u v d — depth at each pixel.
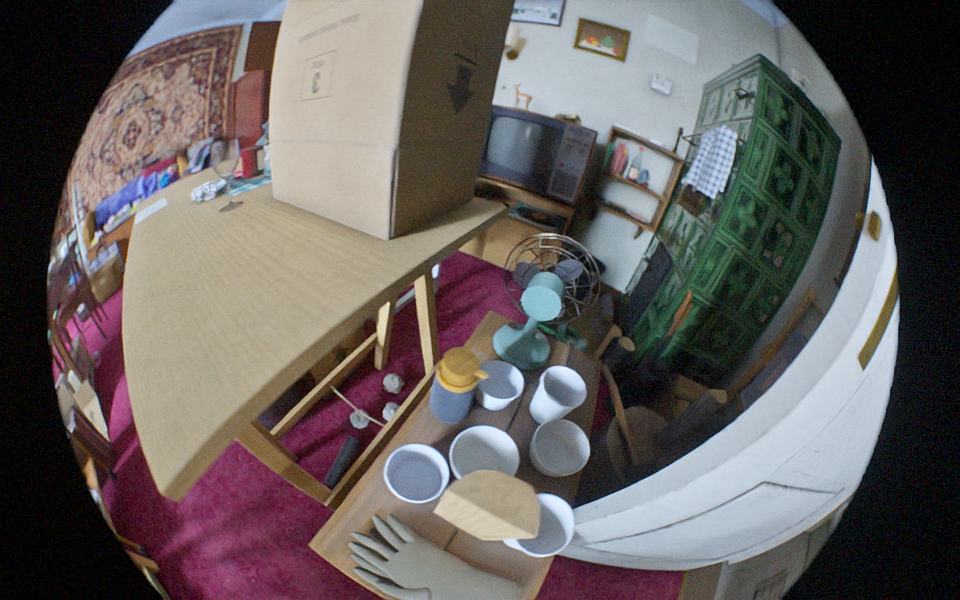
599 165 1.308
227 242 0.285
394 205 0.323
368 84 0.231
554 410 0.457
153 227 0.283
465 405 0.433
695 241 0.806
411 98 0.243
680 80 0.837
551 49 1.099
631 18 0.712
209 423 0.113
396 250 0.335
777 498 0.107
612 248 1.677
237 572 0.244
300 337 0.199
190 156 1.769
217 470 0.496
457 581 0.235
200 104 1.581
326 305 0.235
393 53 0.198
